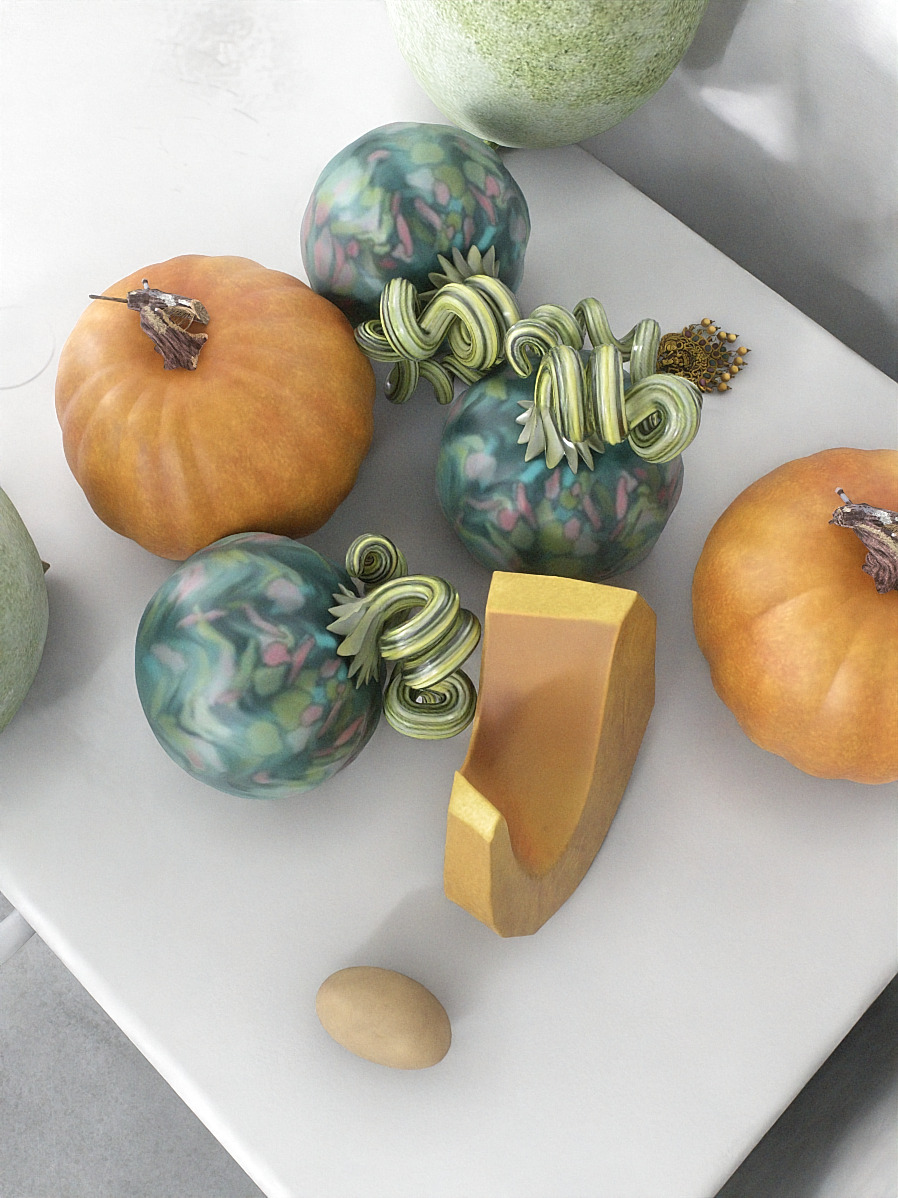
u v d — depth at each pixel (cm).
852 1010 63.2
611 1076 62.1
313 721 57.5
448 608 58.1
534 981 63.8
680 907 65.0
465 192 66.2
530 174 81.9
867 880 65.3
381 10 87.1
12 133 83.8
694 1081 62.0
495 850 50.7
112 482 62.4
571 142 75.3
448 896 56.1
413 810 67.0
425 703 61.3
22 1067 143.7
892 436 74.5
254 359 61.6
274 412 61.6
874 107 74.4
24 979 147.2
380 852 66.3
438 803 67.2
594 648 56.6
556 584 57.9
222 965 64.4
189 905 65.5
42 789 67.8
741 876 65.5
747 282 78.6
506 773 59.6
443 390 71.3
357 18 86.9
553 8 63.1
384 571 63.2
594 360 57.5
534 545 63.5
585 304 64.0
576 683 57.9
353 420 65.0
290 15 87.1
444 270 66.8
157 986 64.0
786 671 57.3
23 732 69.0
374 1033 58.0
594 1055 62.5
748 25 77.1
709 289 78.5
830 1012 63.0
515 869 53.8
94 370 62.0
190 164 82.6
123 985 64.1
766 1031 62.7
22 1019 145.6
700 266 79.1
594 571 64.9
